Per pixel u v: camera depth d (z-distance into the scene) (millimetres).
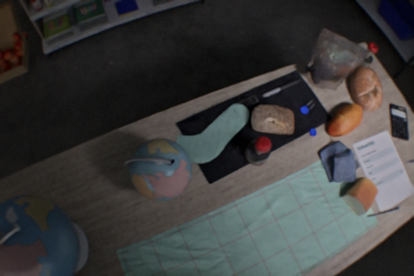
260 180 693
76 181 660
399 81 2040
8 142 1642
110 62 1910
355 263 1505
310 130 742
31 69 1862
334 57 682
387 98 814
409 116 797
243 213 660
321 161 720
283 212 666
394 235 1576
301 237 645
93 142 701
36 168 663
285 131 716
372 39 2187
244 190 682
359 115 722
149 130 722
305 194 685
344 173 684
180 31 2045
